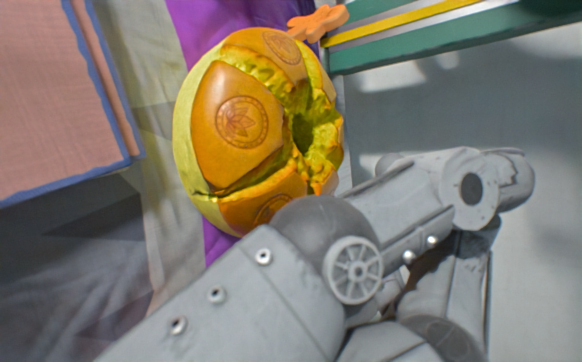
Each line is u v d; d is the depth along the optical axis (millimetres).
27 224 156
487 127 517
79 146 164
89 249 179
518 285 538
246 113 201
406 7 364
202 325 64
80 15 167
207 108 197
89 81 168
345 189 488
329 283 70
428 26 355
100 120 173
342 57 424
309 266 72
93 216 181
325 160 286
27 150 146
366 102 632
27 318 155
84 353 177
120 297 194
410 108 584
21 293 154
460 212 96
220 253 265
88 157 168
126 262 197
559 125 463
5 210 149
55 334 165
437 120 560
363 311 352
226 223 229
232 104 199
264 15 317
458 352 80
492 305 570
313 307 68
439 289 97
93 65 170
